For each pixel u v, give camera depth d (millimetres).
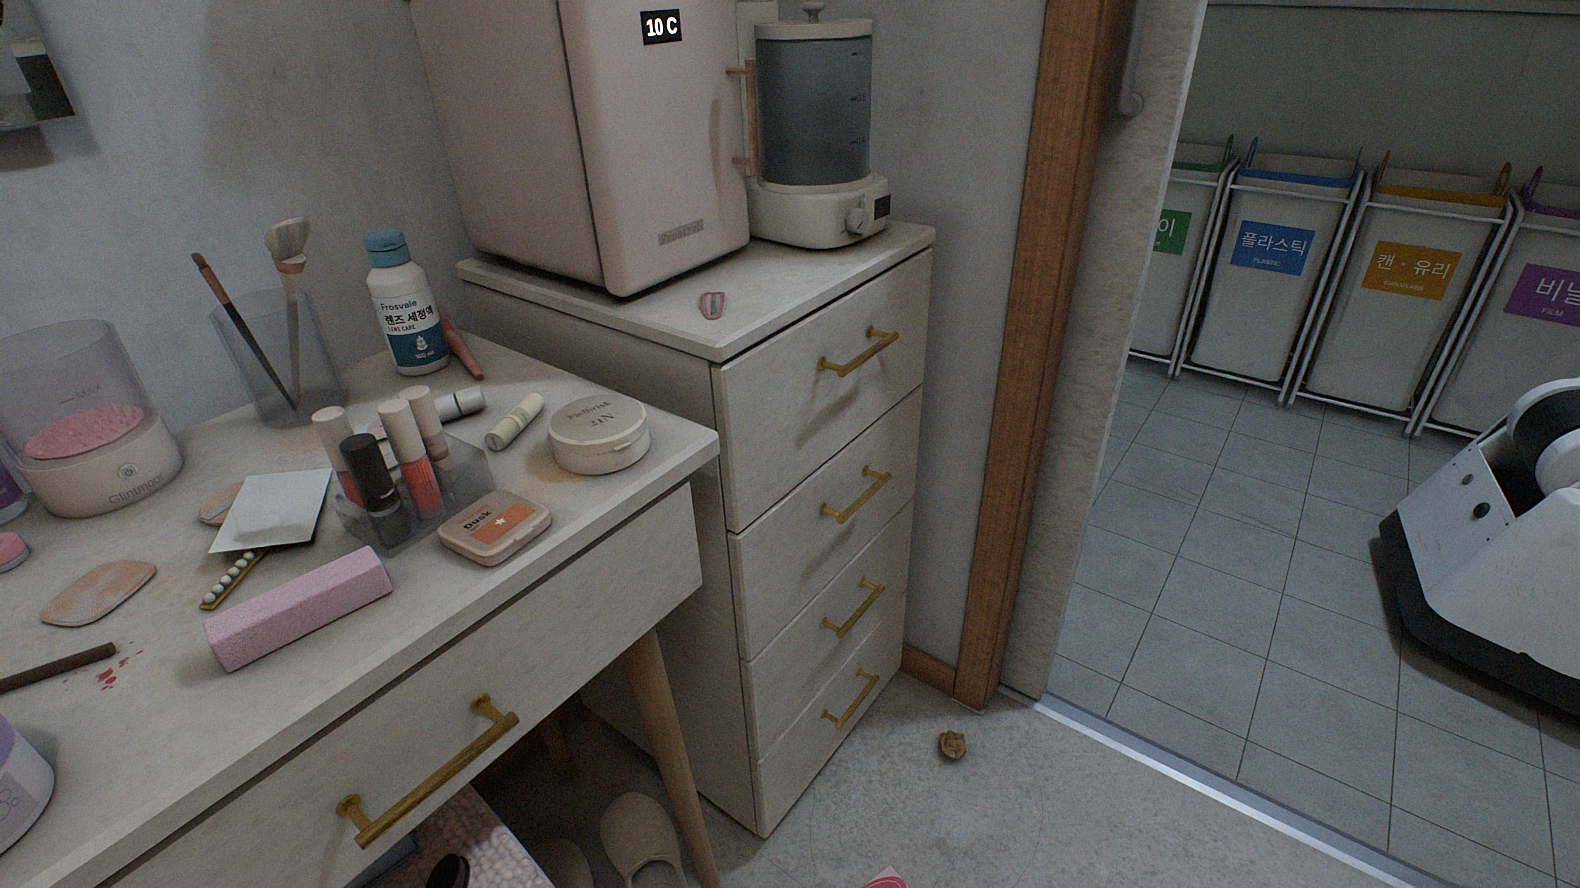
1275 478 1719
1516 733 1114
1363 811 1026
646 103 595
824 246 756
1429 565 1248
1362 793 1049
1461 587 1158
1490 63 1632
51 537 492
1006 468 951
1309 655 1271
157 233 601
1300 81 1873
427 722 440
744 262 745
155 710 366
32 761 317
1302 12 1806
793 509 762
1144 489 1703
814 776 1056
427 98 747
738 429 639
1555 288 1543
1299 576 1439
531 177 643
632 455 540
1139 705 1202
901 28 787
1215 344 2059
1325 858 973
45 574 459
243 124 627
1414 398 2008
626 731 1120
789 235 767
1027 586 1106
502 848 588
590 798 1098
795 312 653
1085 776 1098
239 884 370
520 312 751
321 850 405
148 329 616
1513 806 1015
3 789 298
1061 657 1295
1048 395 909
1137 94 725
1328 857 974
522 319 755
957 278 883
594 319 668
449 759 464
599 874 1001
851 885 978
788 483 737
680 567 604
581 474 537
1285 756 1108
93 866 305
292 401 622
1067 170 739
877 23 801
